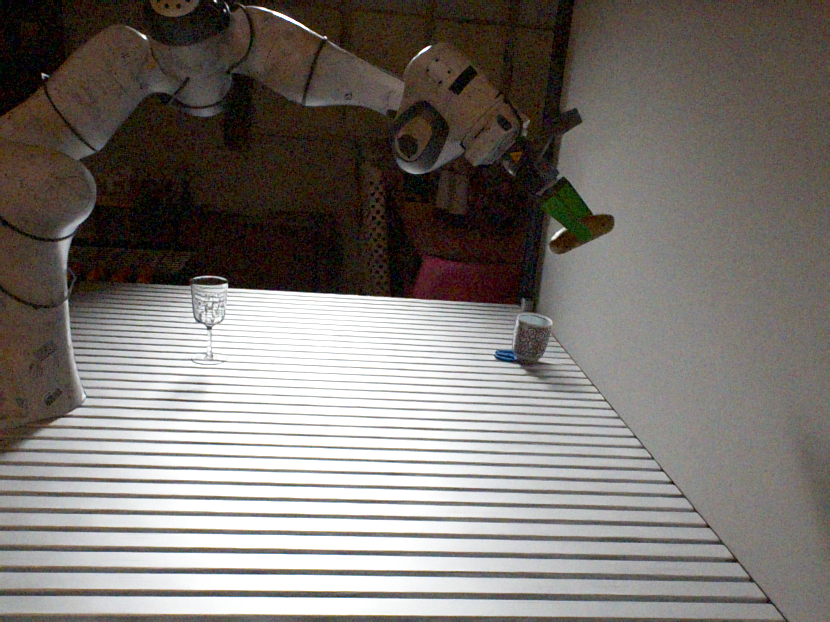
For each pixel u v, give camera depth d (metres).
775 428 0.792
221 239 3.923
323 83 1.084
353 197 4.456
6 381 1.010
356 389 1.238
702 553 0.858
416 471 0.985
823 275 0.727
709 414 0.931
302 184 4.400
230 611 0.699
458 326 1.626
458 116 0.984
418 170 1.044
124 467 0.940
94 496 0.873
